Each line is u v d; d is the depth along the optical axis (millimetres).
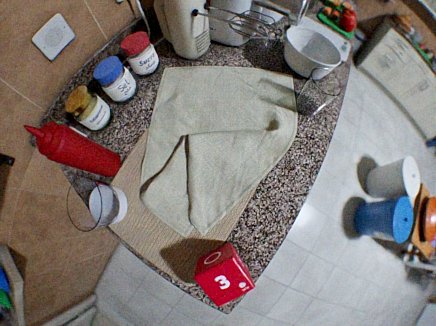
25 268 227
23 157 215
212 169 290
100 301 869
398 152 1310
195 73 351
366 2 958
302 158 310
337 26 452
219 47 383
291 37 333
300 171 303
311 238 1093
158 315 893
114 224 264
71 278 557
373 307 849
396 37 826
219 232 270
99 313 823
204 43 336
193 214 270
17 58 103
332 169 1235
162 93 339
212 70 356
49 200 346
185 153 296
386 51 1063
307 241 1087
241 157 299
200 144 291
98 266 853
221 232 270
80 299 698
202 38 316
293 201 289
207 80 346
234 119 322
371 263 1007
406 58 903
